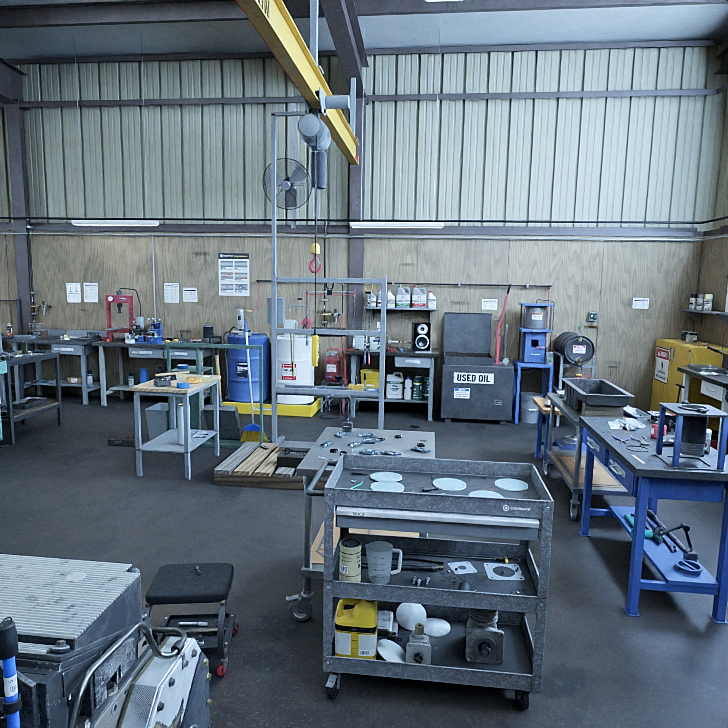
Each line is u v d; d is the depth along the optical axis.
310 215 8.223
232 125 8.181
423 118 7.864
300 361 7.695
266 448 5.717
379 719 2.413
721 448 3.004
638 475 3.042
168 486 5.051
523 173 7.808
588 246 7.648
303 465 2.985
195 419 6.220
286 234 8.100
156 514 4.452
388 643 2.634
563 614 3.205
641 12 6.742
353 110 7.161
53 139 8.517
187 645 1.258
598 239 7.569
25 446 6.147
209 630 2.835
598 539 4.158
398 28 7.255
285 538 4.081
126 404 8.249
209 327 8.179
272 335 6.041
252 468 5.154
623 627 3.094
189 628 2.874
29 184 8.655
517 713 2.461
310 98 4.818
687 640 2.991
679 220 7.658
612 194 7.715
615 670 2.747
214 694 2.540
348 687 2.599
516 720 2.422
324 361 8.283
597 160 7.677
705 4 6.544
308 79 4.678
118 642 1.050
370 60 7.844
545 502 2.291
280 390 6.117
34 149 8.572
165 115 8.274
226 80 8.106
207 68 8.117
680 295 7.595
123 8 6.860
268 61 8.004
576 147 7.713
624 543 4.101
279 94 8.047
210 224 8.406
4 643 0.834
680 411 3.037
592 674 2.716
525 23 7.054
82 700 1.028
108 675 1.073
